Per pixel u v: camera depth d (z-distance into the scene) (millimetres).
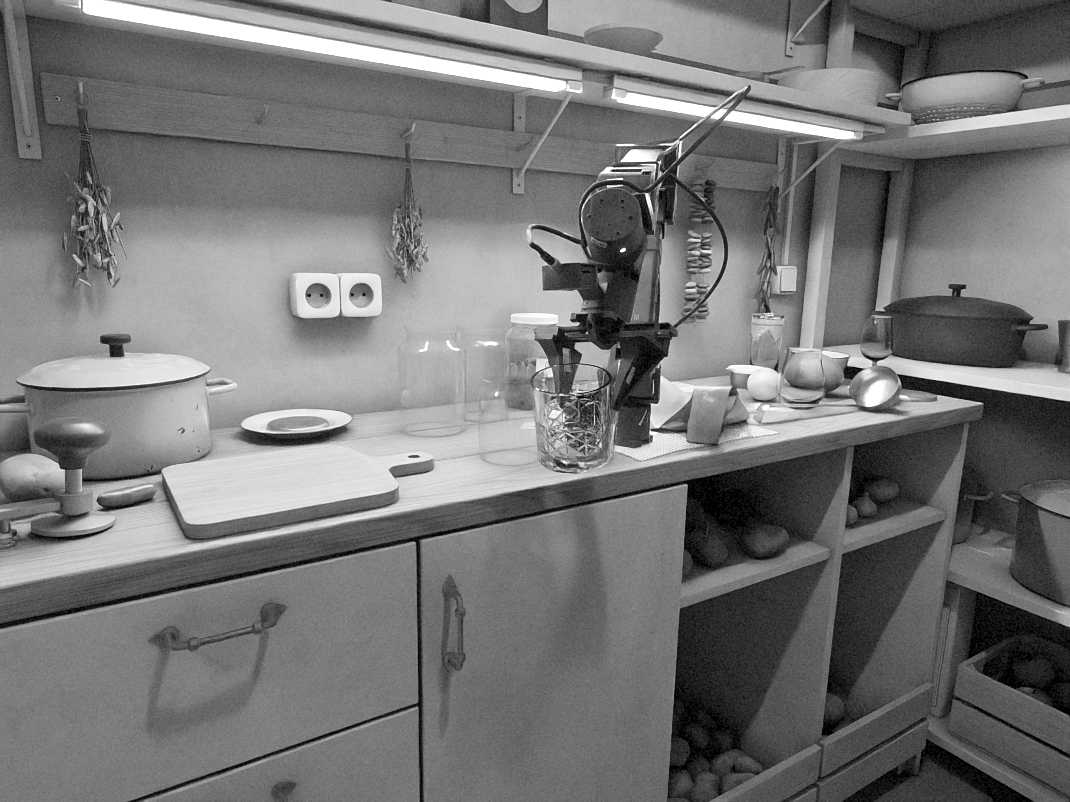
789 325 1764
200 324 1048
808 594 1313
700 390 1057
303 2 818
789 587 1349
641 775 1048
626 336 730
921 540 1517
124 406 824
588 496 895
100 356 893
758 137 1591
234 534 688
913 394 1443
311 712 744
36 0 821
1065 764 1378
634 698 1010
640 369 767
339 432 1076
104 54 929
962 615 1587
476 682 854
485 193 1257
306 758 751
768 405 1192
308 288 1101
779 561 1207
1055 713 1385
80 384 804
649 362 767
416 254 1159
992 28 1655
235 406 1094
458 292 1263
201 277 1037
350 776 783
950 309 1542
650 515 962
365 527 739
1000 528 1738
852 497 1486
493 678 866
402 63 918
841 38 1605
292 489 771
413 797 834
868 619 1641
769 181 1611
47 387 800
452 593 794
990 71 1446
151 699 655
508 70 990
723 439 1078
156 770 669
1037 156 1601
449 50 935
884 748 1450
